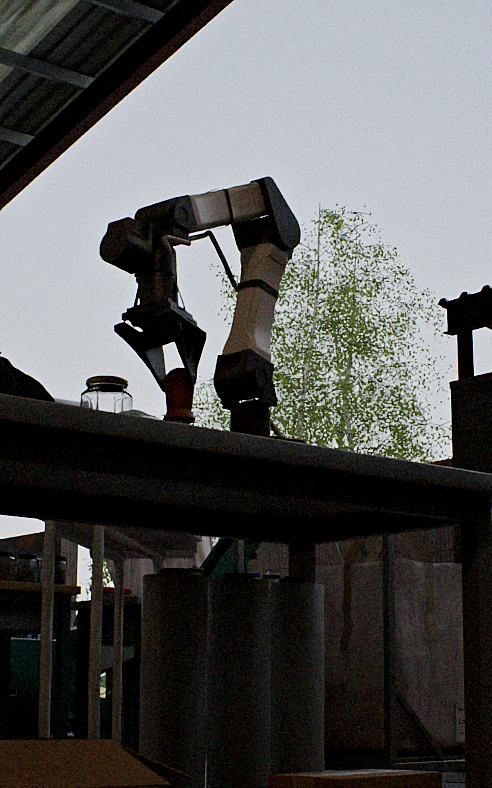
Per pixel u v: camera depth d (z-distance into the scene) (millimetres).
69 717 8633
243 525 2492
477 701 2168
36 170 14582
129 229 1887
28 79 13812
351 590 5857
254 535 2505
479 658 2180
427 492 2171
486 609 2208
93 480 2090
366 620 5745
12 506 2186
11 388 1819
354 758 5596
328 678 5846
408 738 5583
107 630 5410
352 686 5716
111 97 13457
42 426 1678
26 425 1672
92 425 1723
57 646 4902
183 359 1885
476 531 2228
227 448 1861
